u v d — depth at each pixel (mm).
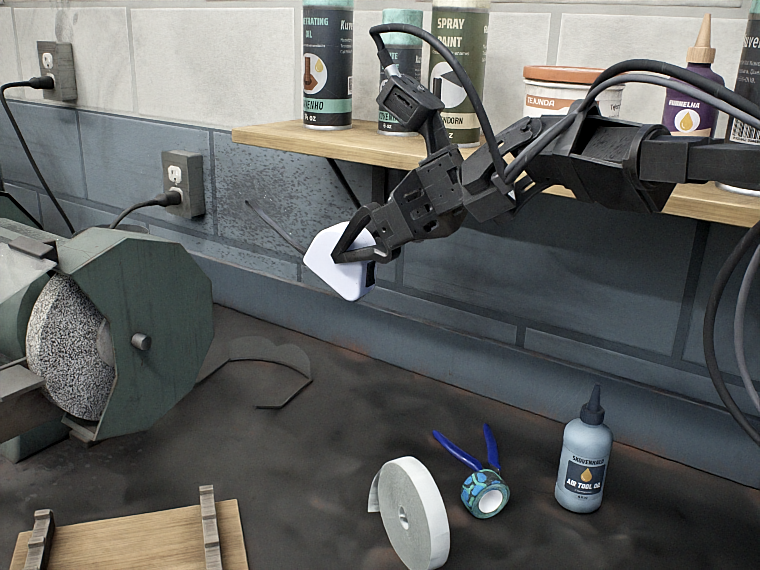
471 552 674
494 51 839
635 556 675
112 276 688
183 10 1123
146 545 654
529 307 912
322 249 639
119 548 649
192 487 754
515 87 837
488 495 737
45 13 1344
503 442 860
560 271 872
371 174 999
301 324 1136
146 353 749
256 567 645
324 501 740
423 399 954
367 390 973
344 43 834
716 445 793
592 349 877
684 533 708
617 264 827
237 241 1208
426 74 901
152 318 745
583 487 717
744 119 361
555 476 796
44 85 1312
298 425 881
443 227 582
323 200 1065
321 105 852
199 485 758
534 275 894
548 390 902
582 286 861
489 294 942
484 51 743
